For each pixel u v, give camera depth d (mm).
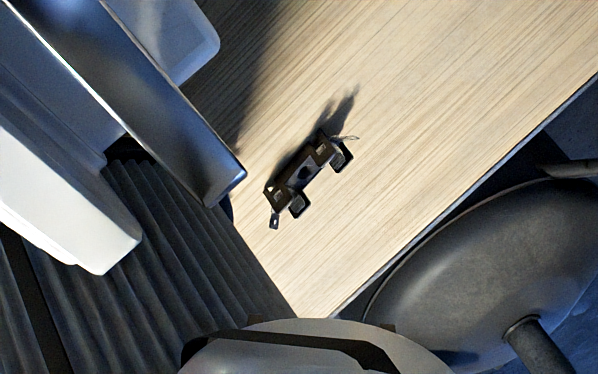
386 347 233
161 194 359
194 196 193
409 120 443
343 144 422
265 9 356
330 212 465
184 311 314
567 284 1467
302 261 483
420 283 1373
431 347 1447
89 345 304
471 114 462
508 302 1416
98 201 193
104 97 164
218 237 355
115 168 360
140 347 305
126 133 368
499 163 503
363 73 406
